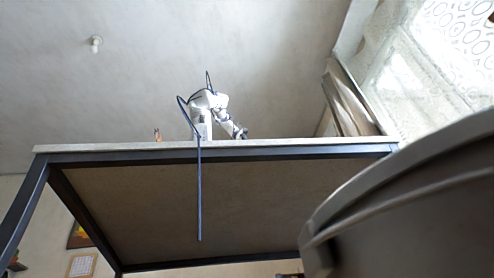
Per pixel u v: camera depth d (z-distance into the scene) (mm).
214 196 1442
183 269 3245
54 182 1140
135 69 2829
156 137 1273
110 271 3180
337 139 1228
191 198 1432
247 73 2997
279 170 1328
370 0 2302
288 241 1999
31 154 3580
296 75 3087
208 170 1268
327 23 2682
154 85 2991
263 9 2517
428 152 136
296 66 2999
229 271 3270
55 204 3602
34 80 2822
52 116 3169
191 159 1125
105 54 2682
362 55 2573
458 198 131
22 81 2821
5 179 3768
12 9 2357
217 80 3023
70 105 3080
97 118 3252
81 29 2494
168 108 3245
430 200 138
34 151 1063
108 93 3011
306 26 2680
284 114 3514
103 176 1217
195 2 2414
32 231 3392
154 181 1286
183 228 1672
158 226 1617
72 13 2394
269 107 3398
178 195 1397
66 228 3432
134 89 3005
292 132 3787
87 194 1304
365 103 2234
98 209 1410
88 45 2604
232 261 2053
